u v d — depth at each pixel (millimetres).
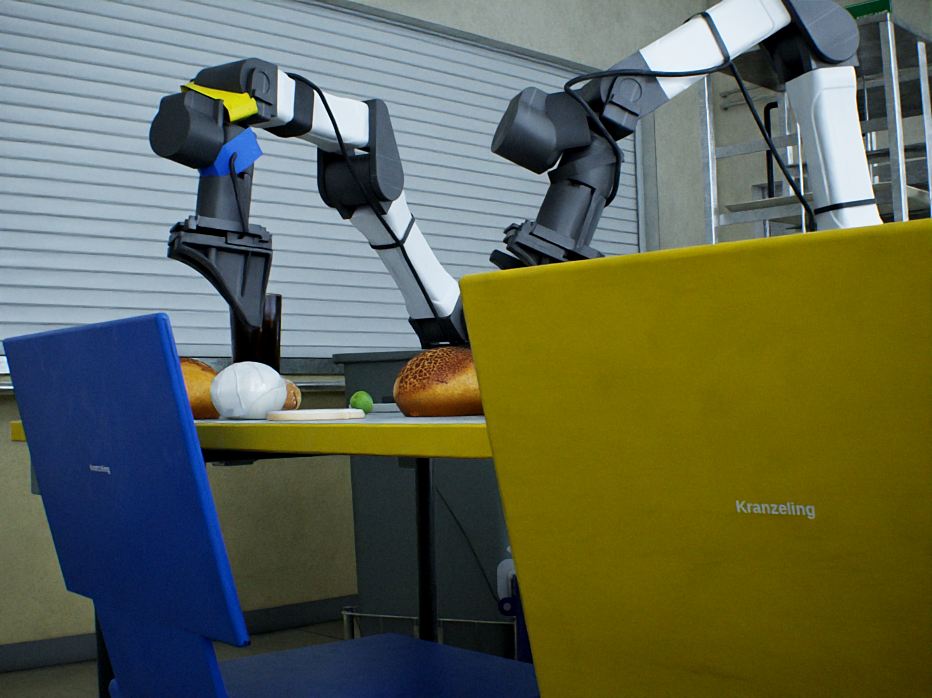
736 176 5642
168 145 1144
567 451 646
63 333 1037
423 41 4524
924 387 492
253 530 3757
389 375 2891
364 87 4301
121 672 1140
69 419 1074
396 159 1439
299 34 4101
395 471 2887
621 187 5336
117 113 3586
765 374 547
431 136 4526
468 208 4643
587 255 1081
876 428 512
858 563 534
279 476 3840
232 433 1053
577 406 634
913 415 498
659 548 616
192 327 3748
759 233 5605
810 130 1197
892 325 496
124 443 989
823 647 557
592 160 1093
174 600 991
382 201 1429
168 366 894
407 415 1175
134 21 3641
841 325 514
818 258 514
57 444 1114
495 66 4798
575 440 640
